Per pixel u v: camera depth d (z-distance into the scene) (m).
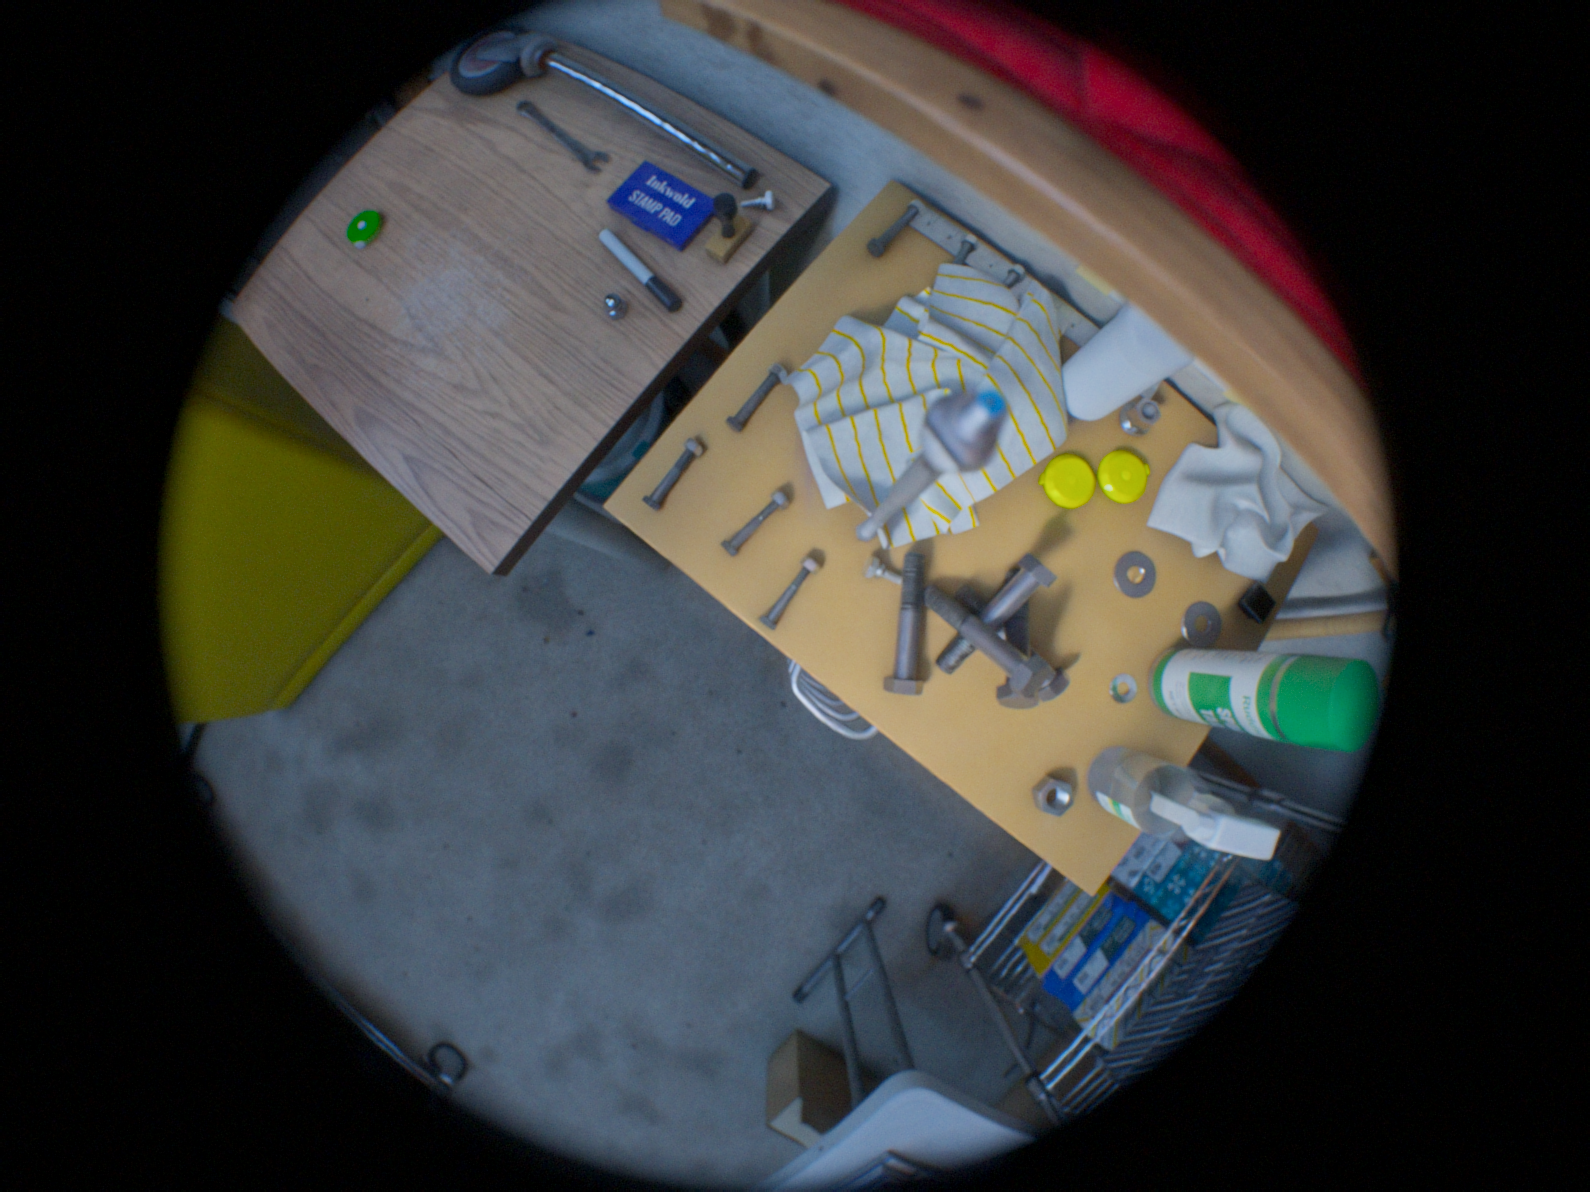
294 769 1.350
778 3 0.162
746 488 0.494
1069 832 0.466
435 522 0.553
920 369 0.499
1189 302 0.153
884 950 1.308
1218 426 0.491
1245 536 0.471
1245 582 0.484
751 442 0.497
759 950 1.310
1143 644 0.480
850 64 0.159
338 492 0.992
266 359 1.040
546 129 0.587
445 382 0.566
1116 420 0.498
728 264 0.575
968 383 0.500
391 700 1.366
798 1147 1.256
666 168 0.586
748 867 1.329
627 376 0.564
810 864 1.328
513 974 1.304
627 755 1.353
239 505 0.812
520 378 0.565
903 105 0.161
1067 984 0.851
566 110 0.596
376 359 0.569
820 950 1.309
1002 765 0.472
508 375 0.566
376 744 1.357
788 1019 1.293
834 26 0.161
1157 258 0.152
